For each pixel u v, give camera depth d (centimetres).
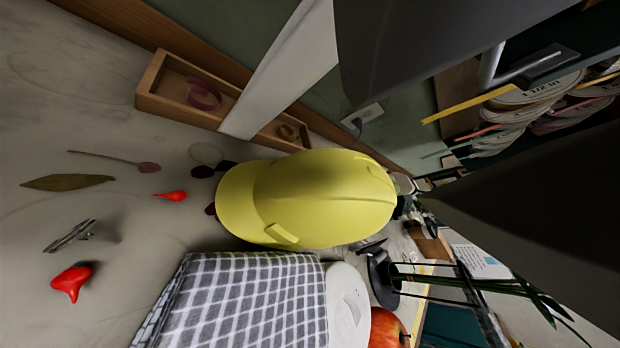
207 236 17.0
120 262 12.2
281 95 12.8
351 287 23.4
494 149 49.8
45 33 15.8
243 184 21.5
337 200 15.7
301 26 8.6
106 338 10.4
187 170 18.9
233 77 28.9
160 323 10.1
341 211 15.8
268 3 20.6
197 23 21.5
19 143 11.7
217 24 21.9
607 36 12.9
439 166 132.6
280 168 17.7
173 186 17.1
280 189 16.3
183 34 21.8
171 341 8.3
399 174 61.2
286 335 12.3
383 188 17.5
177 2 19.3
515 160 5.1
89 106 15.5
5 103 12.1
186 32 21.6
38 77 14.0
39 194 11.2
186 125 21.6
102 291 11.1
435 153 45.6
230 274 11.8
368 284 32.4
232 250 18.1
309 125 46.9
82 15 18.7
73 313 10.0
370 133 58.8
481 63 13.9
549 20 15.2
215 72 27.5
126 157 15.5
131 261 12.6
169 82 22.0
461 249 171.9
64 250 10.9
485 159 62.7
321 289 15.8
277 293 13.2
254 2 20.3
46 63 14.8
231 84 30.2
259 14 21.5
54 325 9.5
